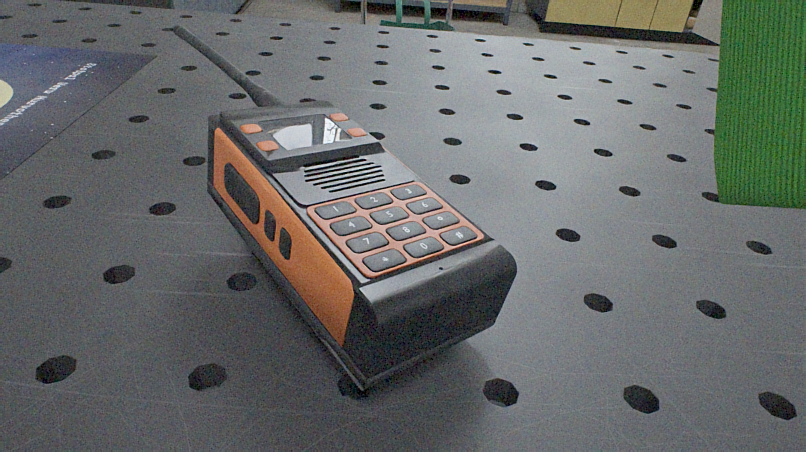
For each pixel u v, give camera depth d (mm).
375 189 202
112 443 164
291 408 180
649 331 224
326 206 186
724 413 192
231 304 218
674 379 204
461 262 181
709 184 340
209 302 218
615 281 250
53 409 172
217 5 3098
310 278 181
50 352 191
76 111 352
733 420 190
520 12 4611
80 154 307
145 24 526
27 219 253
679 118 432
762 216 312
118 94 381
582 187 323
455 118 394
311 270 179
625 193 332
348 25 582
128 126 341
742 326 232
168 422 172
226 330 206
